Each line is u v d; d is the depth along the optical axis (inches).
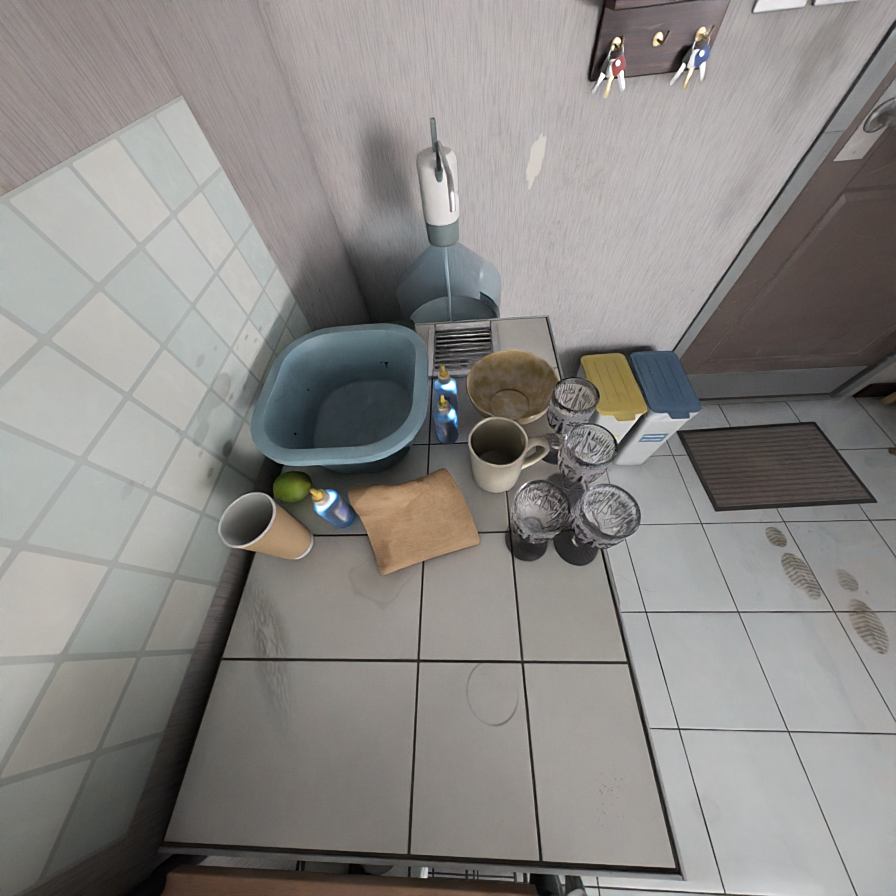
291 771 13.19
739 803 32.86
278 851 12.08
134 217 13.08
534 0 21.65
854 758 33.89
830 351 48.60
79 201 11.23
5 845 8.94
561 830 11.76
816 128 27.10
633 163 29.15
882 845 30.73
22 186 9.80
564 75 24.56
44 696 9.85
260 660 15.42
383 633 15.57
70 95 11.11
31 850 9.44
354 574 17.14
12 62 9.70
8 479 9.27
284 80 24.68
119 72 12.74
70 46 11.17
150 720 12.94
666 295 40.53
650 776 12.31
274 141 23.06
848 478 49.41
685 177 30.04
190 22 16.21
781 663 38.49
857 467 50.43
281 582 17.22
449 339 27.57
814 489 48.94
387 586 16.69
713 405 58.66
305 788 12.89
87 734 10.87
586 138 27.69
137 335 13.02
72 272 10.96
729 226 33.64
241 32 20.00
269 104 22.63
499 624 15.38
